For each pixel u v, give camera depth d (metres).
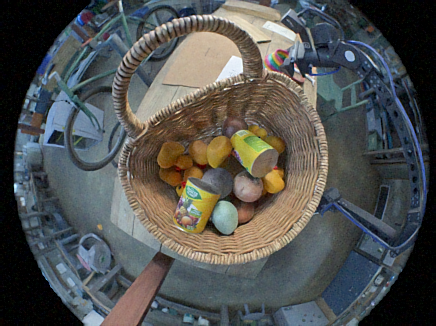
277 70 0.292
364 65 0.077
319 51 0.164
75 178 1.240
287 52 0.261
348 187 1.243
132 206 0.192
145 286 0.285
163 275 0.389
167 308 0.989
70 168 1.243
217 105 0.259
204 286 1.214
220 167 0.334
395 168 0.690
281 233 0.214
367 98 1.062
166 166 0.292
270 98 0.279
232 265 0.419
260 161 0.261
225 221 0.257
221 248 0.225
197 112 0.249
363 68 0.090
